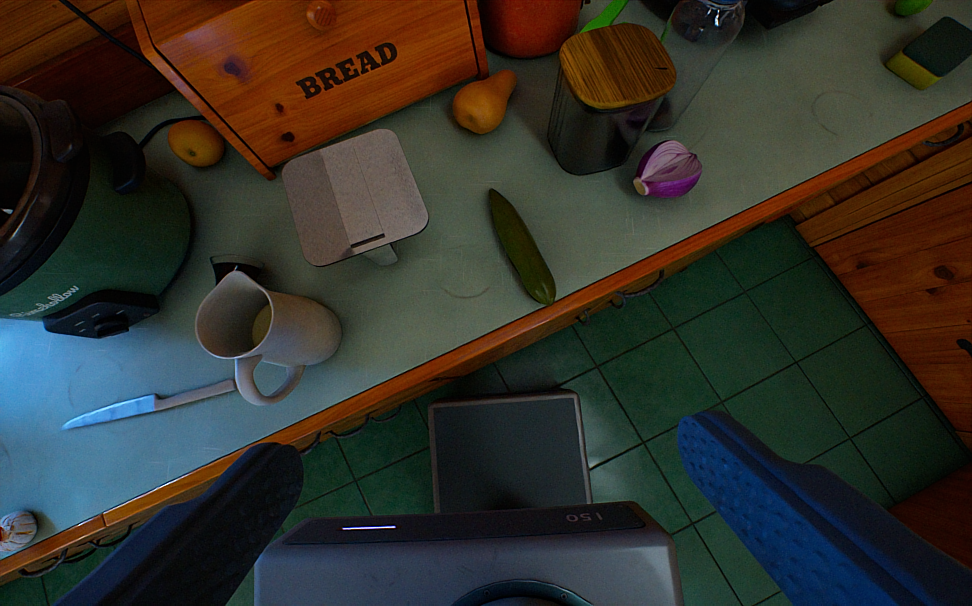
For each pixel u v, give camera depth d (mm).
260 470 87
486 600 275
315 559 292
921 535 977
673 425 1224
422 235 467
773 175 454
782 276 1308
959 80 466
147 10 344
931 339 1087
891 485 1132
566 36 489
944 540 930
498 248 456
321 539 315
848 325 1253
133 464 427
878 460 1151
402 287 454
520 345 967
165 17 339
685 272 1336
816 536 54
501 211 437
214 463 421
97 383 454
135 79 511
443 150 492
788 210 1233
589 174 470
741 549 1125
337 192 395
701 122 477
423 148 495
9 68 446
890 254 1081
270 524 87
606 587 272
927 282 1025
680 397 1242
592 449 1225
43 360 466
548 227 458
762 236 1346
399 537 311
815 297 1283
